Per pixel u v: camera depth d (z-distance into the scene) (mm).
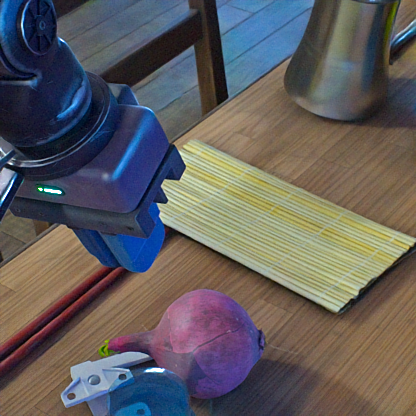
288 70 1048
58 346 783
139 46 1402
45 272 852
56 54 525
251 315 808
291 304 818
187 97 2438
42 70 514
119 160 544
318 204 903
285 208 904
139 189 559
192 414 728
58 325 795
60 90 530
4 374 758
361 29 973
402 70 1110
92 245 624
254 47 2629
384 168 965
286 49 2619
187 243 880
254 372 760
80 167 546
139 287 836
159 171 576
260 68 2543
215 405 735
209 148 973
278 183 931
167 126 2338
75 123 540
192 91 2459
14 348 779
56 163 540
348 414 727
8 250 1993
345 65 996
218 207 905
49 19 508
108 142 552
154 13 2787
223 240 865
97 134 543
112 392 746
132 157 549
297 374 758
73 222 594
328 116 1023
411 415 725
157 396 742
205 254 868
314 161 975
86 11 2802
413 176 954
